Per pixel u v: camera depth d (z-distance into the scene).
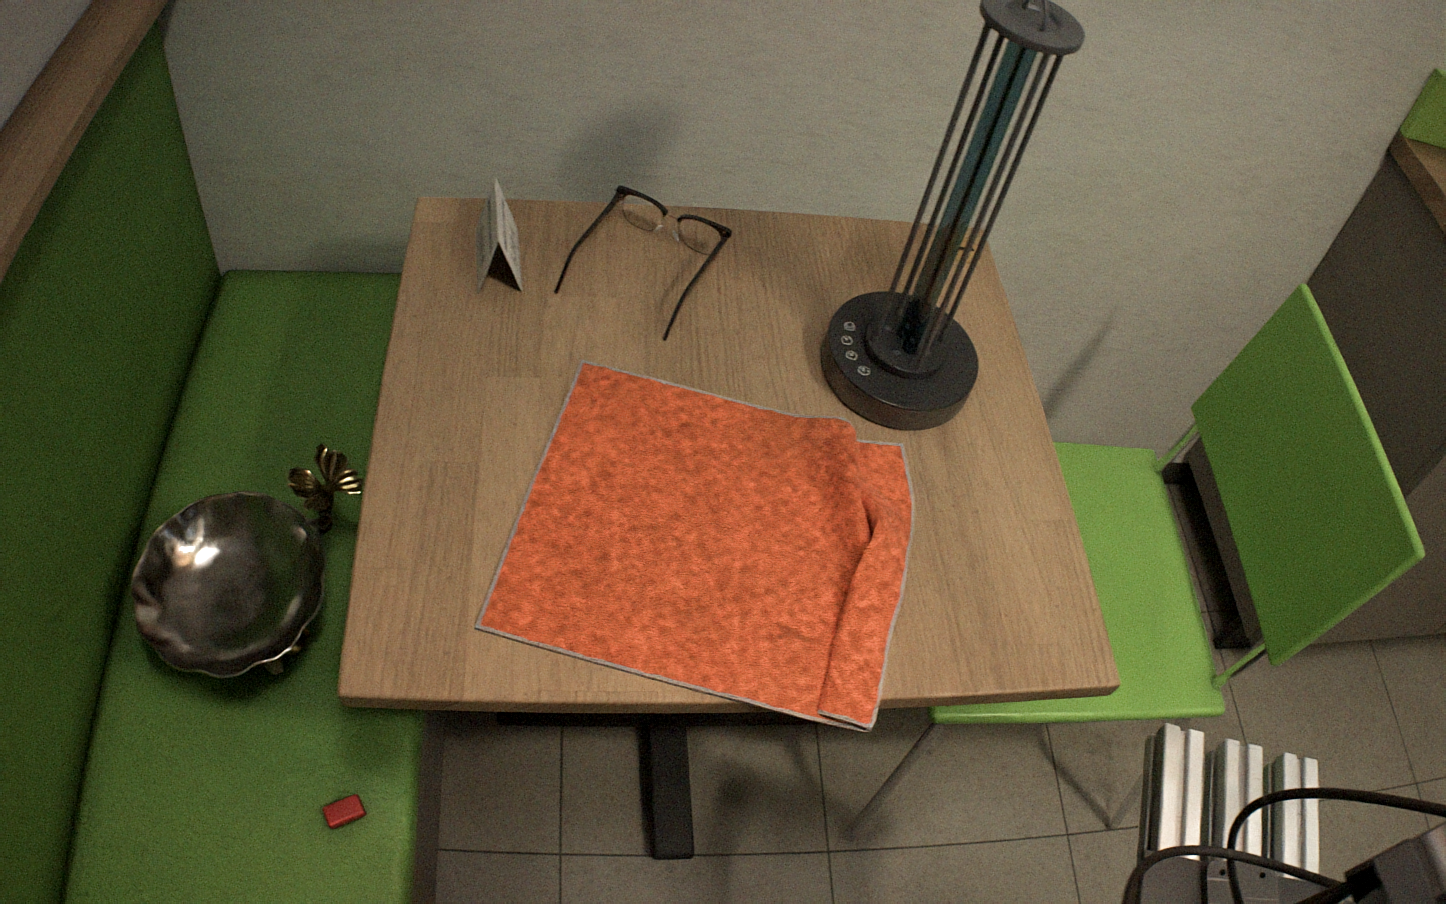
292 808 0.974
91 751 0.961
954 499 0.987
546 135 1.293
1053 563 0.959
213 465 1.202
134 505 1.128
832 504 0.947
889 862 1.494
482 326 1.031
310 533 1.052
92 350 0.994
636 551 0.897
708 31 1.187
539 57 1.198
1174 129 1.327
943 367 1.042
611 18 1.163
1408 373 1.327
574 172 1.345
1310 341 1.148
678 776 1.498
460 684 0.803
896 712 1.649
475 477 0.922
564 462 0.942
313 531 1.050
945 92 1.275
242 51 1.136
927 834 1.529
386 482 0.904
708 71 1.234
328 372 1.316
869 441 1.009
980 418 1.055
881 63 1.236
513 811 1.459
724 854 1.469
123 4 0.976
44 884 0.837
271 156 1.270
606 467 0.945
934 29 1.198
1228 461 1.272
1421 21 1.164
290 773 0.996
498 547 0.883
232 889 0.910
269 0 1.087
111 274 1.029
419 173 1.322
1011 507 0.992
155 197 1.133
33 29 0.863
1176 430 1.892
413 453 0.927
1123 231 1.480
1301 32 1.192
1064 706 1.187
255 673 1.054
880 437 1.020
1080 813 1.579
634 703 0.819
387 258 1.436
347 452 1.246
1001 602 0.925
